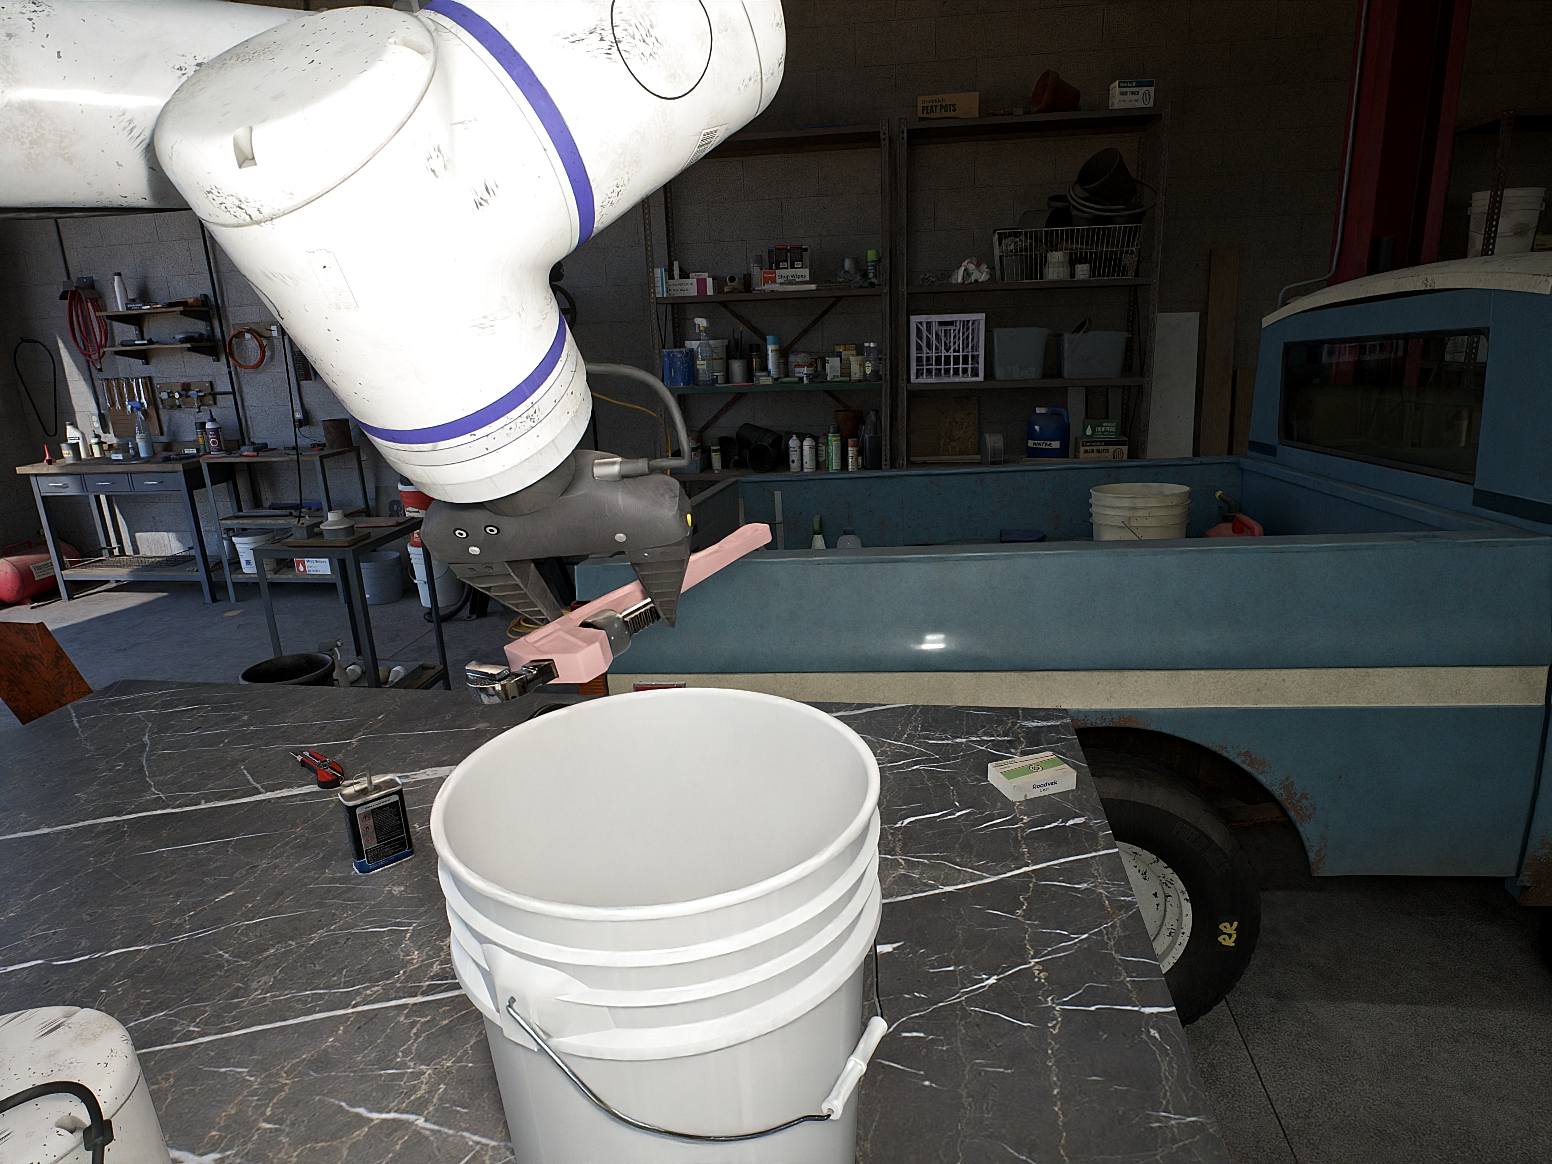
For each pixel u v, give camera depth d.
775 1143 0.566
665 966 0.495
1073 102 4.106
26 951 1.017
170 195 0.385
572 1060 0.526
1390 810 1.643
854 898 0.574
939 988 0.918
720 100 0.363
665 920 0.486
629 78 0.329
